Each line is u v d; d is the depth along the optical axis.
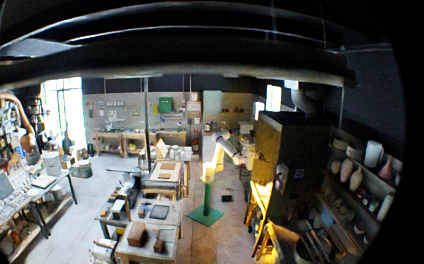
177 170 3.524
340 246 1.273
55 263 1.915
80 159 5.708
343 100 1.634
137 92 6.055
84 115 6.365
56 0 0.967
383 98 0.993
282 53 0.404
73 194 3.471
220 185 4.581
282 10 1.012
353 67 1.393
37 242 2.201
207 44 0.415
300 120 2.089
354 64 1.368
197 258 2.441
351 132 1.495
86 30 1.695
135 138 6.409
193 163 5.851
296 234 1.731
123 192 2.739
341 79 0.406
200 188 4.476
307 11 0.971
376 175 0.885
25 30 1.119
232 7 1.455
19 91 5.887
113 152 6.593
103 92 6.129
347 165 1.344
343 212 1.290
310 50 0.394
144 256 1.720
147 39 0.421
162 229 2.170
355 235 0.982
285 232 1.806
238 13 1.573
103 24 1.674
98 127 6.424
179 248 2.656
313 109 2.138
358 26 0.928
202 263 2.337
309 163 1.937
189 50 0.421
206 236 2.922
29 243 2.102
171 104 5.938
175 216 2.435
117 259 2.011
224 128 6.031
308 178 1.980
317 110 2.135
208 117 6.080
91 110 6.245
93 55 0.436
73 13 1.081
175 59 0.397
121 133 5.872
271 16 1.548
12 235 1.800
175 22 1.637
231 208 3.667
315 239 1.430
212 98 5.638
